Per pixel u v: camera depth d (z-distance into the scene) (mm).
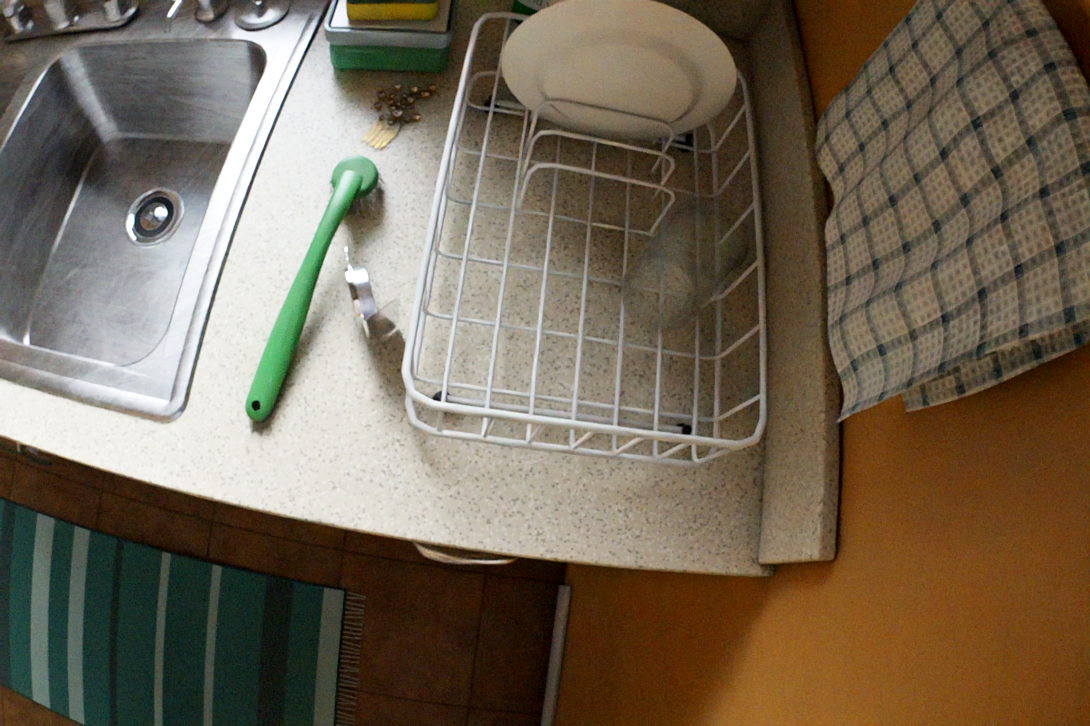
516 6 652
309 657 1245
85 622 1157
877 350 349
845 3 515
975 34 255
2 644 1071
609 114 545
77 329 681
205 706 1161
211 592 1249
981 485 307
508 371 554
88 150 738
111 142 763
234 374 516
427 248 457
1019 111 223
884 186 345
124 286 708
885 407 424
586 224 608
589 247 575
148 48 617
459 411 426
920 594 338
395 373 539
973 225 269
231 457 495
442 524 508
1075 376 242
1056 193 203
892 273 345
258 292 540
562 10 445
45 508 1221
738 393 581
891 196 341
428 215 587
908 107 328
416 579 1342
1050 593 227
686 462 528
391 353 543
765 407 460
